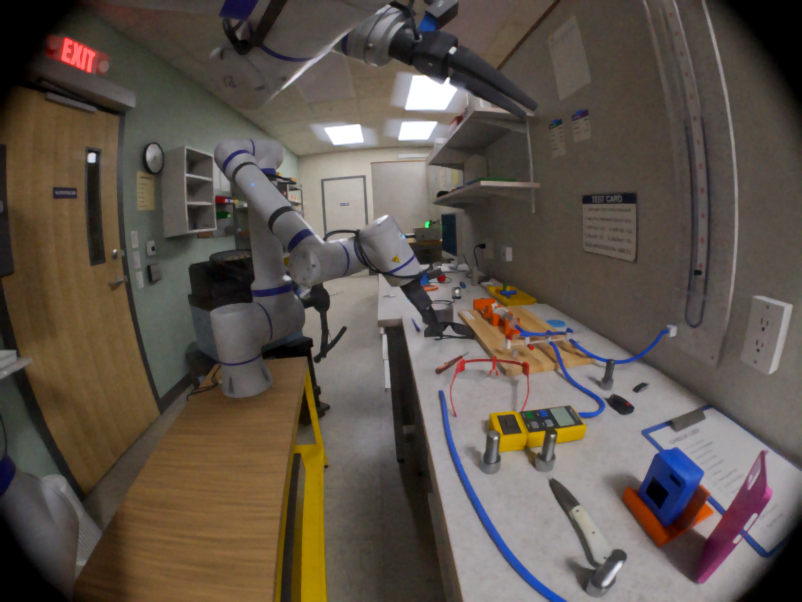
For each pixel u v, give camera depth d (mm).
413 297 879
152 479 560
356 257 855
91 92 909
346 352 2941
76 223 1095
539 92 1042
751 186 312
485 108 1107
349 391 2240
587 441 454
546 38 857
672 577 179
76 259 1118
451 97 3550
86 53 813
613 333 839
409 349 915
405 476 1401
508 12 1580
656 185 582
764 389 311
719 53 274
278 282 1109
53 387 899
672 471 243
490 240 1907
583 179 904
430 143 6160
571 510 319
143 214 1742
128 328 1584
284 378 1142
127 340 1563
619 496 324
